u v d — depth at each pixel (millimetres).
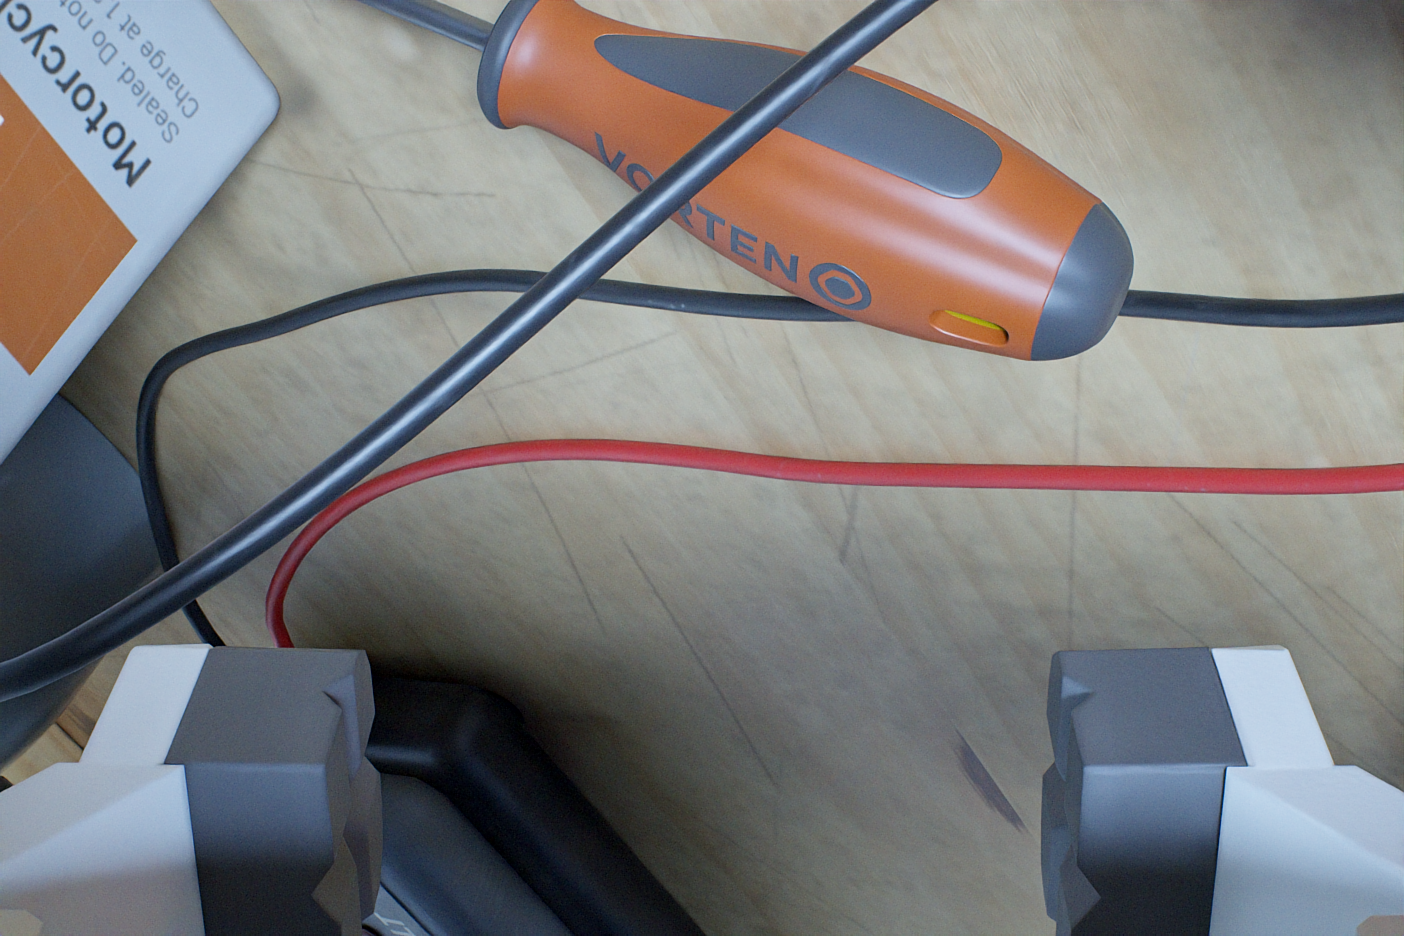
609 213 328
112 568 457
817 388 336
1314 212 266
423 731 444
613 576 404
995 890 428
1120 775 140
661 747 445
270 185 361
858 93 268
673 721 435
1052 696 156
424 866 433
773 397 343
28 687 207
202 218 378
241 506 450
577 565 407
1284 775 139
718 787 447
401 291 361
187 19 326
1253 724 144
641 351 349
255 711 146
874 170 264
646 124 275
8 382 305
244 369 409
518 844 452
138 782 138
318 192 357
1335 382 286
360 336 383
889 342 321
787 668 401
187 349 407
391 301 365
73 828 133
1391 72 246
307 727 145
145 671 150
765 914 482
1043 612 353
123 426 448
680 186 208
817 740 415
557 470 386
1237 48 253
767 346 334
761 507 366
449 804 439
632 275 336
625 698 437
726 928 496
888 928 460
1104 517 328
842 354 328
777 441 351
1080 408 313
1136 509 323
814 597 379
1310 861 134
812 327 326
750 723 422
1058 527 335
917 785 411
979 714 383
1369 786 137
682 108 272
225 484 446
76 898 134
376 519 428
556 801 456
